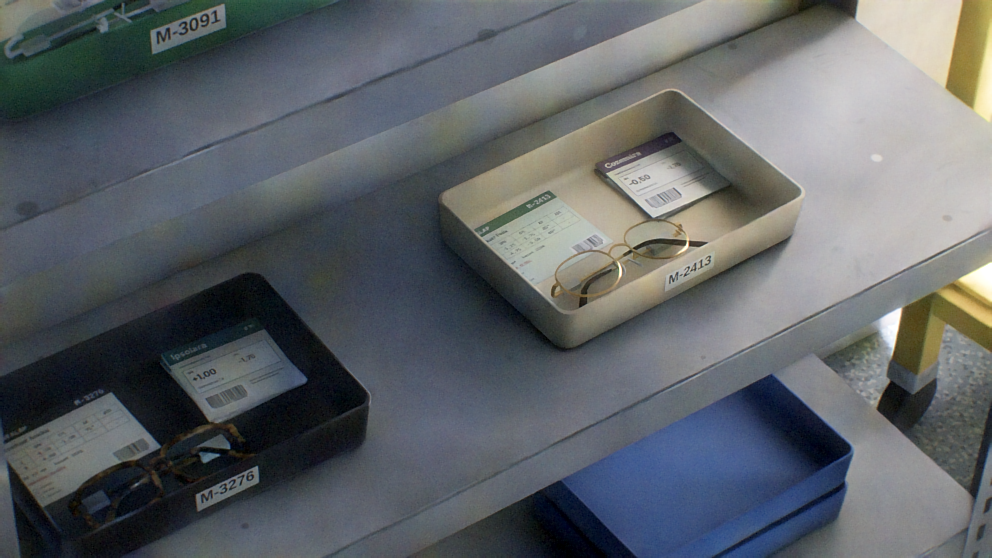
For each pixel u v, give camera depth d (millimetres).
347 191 2022
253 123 1439
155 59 1461
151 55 1457
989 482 2273
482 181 1972
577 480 2271
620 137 2052
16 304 1872
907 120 2113
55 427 1802
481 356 1880
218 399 1823
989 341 2373
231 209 1952
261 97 1457
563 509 2235
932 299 2403
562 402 1846
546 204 2007
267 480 1758
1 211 1373
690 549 2169
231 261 1949
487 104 2064
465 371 1867
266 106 1451
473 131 2073
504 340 1894
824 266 1970
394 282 1938
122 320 1894
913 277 1982
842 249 1986
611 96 2123
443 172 2039
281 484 1774
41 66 1410
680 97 2059
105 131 1428
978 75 2220
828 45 2189
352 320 1904
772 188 2001
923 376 2481
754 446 2312
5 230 1365
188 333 1869
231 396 1826
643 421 1866
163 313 1843
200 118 1440
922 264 1980
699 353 1891
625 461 2291
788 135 2092
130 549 1712
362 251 1963
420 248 1968
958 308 2384
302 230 1979
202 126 1435
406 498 1769
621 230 1988
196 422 1811
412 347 1884
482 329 1902
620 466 2286
